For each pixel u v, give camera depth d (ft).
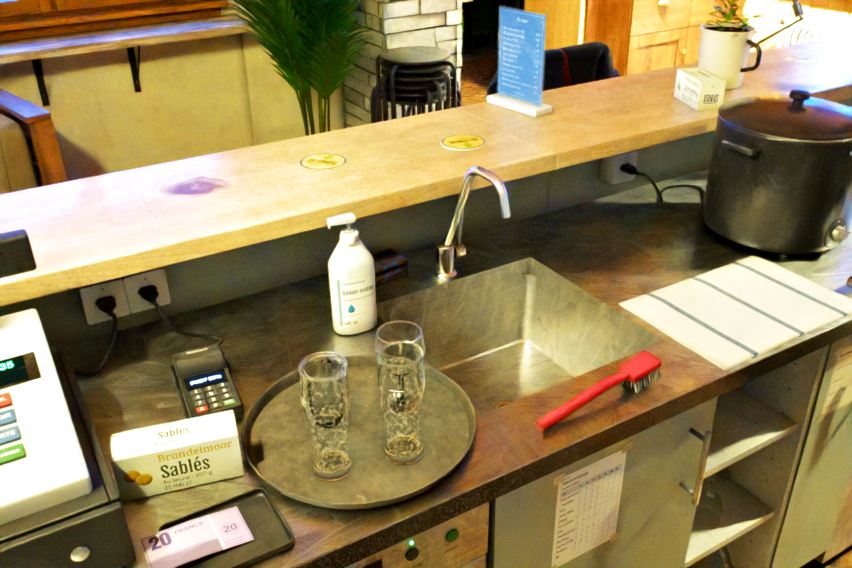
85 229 4.576
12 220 4.701
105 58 12.680
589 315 5.368
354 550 3.484
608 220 6.327
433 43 13.417
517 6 22.715
